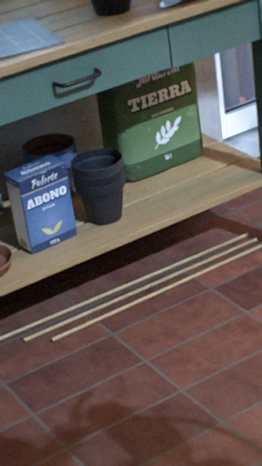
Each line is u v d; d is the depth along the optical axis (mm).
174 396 2152
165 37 2232
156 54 2235
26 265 2306
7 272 2289
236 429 2034
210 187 2528
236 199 2892
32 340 2402
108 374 2249
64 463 2010
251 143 3208
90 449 2037
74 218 2379
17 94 2088
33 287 2612
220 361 2238
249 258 2603
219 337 2318
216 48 2318
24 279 2255
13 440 2091
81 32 2155
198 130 2651
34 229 2322
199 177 2598
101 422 2107
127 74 2213
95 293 2550
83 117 2738
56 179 2314
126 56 2196
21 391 2234
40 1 2408
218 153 2695
